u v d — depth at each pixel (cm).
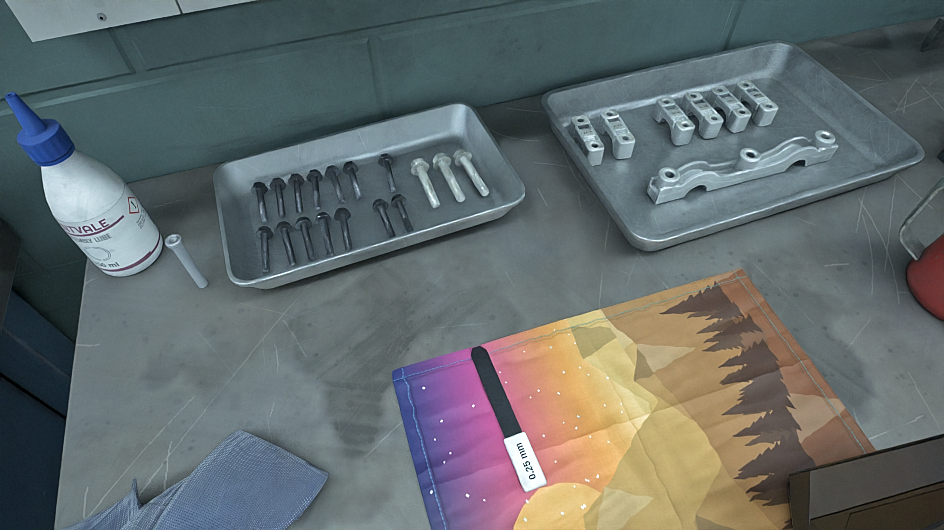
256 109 52.2
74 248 57.7
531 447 36.6
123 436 37.8
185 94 48.9
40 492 60.2
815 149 51.1
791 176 52.2
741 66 60.7
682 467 36.1
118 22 38.6
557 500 35.0
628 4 55.9
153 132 50.7
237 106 51.4
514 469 36.2
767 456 36.4
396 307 44.1
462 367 40.7
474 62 55.7
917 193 51.0
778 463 36.1
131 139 50.5
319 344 42.1
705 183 49.8
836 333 42.1
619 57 60.8
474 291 44.9
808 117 57.5
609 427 37.7
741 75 61.3
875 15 67.8
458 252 47.4
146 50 45.0
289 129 55.0
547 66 58.8
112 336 42.7
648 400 38.9
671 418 38.1
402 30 51.0
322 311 43.9
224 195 47.3
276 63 49.4
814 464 36.0
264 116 53.0
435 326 43.0
